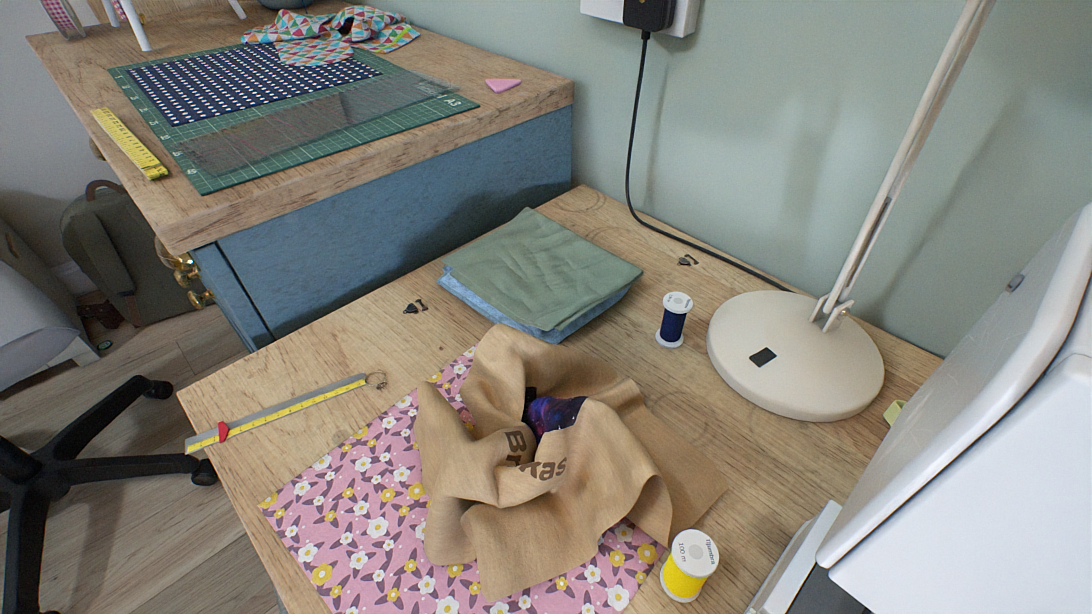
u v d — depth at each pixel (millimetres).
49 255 1550
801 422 418
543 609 315
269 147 474
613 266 528
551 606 316
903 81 402
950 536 130
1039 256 155
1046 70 341
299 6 908
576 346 482
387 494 371
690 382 449
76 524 1092
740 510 362
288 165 455
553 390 421
